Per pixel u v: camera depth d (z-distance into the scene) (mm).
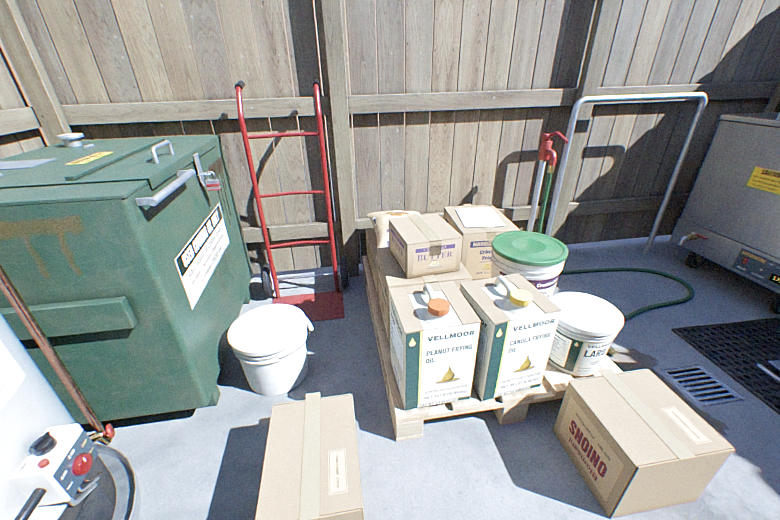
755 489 1105
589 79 1926
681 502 1064
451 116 1993
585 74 1919
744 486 1113
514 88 1975
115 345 1103
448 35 1799
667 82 2096
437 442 1266
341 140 1875
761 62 2128
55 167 1153
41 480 756
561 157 2217
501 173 2207
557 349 1332
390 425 1330
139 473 1190
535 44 1884
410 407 1215
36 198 882
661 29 1946
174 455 1243
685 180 2445
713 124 2274
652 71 2051
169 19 1596
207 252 1421
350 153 1915
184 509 1088
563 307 1333
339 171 1952
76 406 1192
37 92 1574
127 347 1113
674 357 1606
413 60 1829
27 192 930
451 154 2097
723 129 1927
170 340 1126
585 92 1957
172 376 1195
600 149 2233
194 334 1230
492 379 1203
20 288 970
